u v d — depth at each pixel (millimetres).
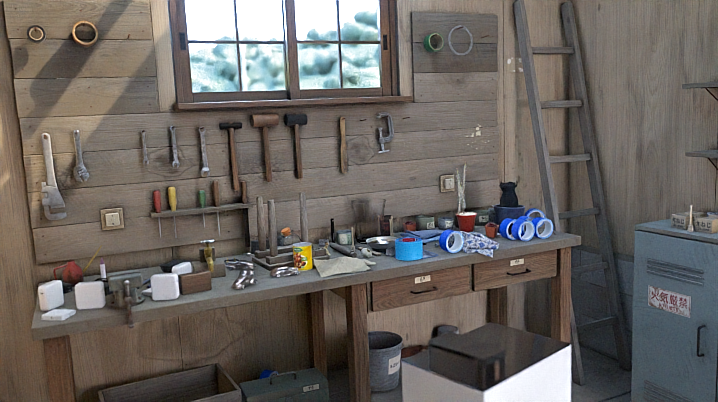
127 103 2503
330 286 2328
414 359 1797
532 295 3597
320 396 2658
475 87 3235
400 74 3055
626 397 2993
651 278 2626
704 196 2850
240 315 2835
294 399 2612
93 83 2441
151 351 2677
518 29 3280
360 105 2958
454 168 3235
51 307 2071
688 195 2923
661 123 3015
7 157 2357
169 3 2561
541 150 3216
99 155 2479
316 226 2928
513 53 3341
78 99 2424
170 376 2604
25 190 2396
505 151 3393
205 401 2367
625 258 3294
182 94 2624
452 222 3137
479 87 3246
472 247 2656
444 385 1678
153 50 2523
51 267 2467
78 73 2413
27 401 2485
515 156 3427
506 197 2951
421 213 3176
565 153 3585
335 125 2913
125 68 2485
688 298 2475
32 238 2426
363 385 2488
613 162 3305
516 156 3430
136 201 2561
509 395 1659
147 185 2573
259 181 2782
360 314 2445
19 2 2301
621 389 3079
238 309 2827
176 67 2601
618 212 3309
